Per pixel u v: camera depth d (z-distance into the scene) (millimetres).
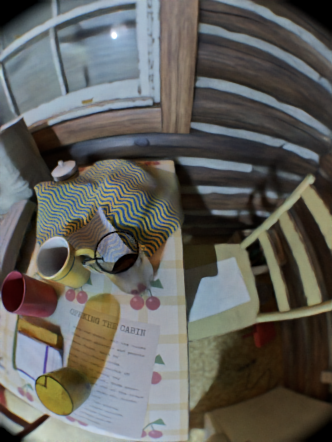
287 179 645
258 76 253
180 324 229
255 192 760
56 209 324
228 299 511
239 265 590
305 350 439
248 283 542
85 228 320
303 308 264
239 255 617
